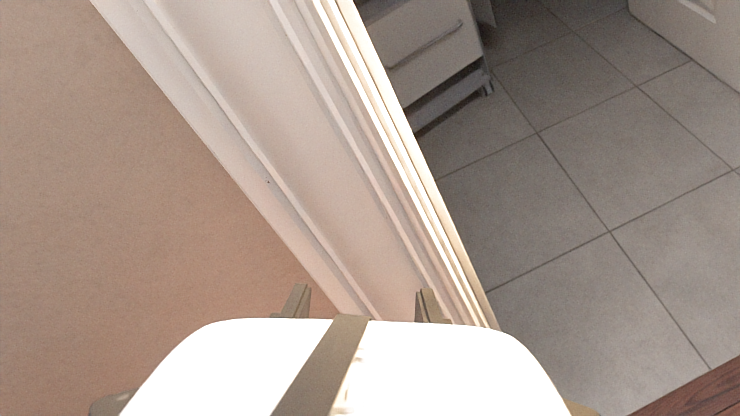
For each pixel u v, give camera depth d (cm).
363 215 37.8
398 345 12.2
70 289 34.9
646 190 134.3
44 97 28.0
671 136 146.0
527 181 148.3
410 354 11.8
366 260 40.2
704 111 149.7
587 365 105.4
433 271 44.3
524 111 172.5
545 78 183.1
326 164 34.3
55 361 37.7
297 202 34.6
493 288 125.1
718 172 132.2
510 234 135.8
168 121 31.0
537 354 109.9
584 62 183.9
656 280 115.0
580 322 112.6
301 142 32.7
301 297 18.5
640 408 96.9
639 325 108.6
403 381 10.7
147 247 35.1
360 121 34.0
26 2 25.4
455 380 10.8
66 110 28.7
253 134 31.0
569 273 122.3
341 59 31.1
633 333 107.7
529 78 185.8
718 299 108.1
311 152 33.4
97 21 26.9
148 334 39.2
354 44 37.1
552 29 206.5
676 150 141.6
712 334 103.2
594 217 132.4
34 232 31.9
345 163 34.9
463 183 154.9
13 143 28.7
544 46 198.8
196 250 36.6
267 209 33.9
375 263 40.7
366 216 37.9
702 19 153.1
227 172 34.1
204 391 9.9
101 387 40.5
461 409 9.7
